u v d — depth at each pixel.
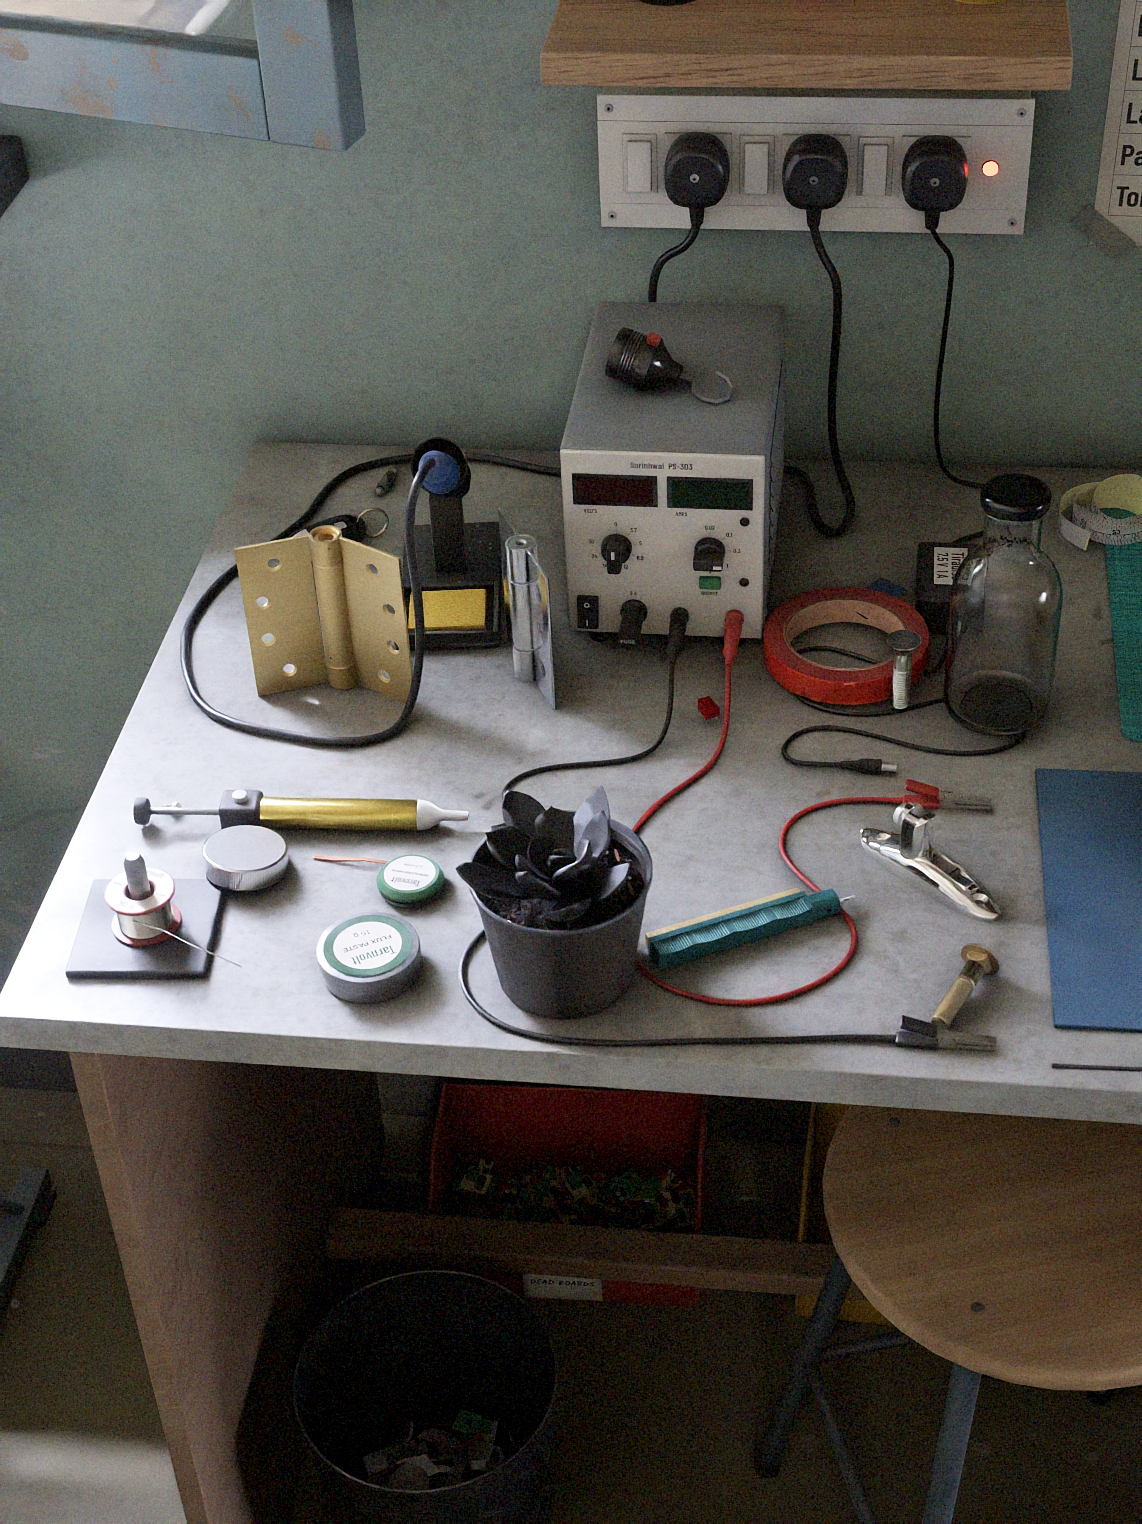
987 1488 1.875
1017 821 1.362
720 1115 2.165
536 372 1.691
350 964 1.263
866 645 1.508
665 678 1.489
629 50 1.306
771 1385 1.961
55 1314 2.053
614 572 1.457
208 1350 1.607
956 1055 1.215
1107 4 1.469
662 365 1.463
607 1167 2.138
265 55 1.430
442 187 1.608
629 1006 1.254
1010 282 1.597
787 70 1.296
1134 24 1.474
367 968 1.260
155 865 1.364
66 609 1.888
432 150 1.592
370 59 1.556
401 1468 1.836
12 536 1.848
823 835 1.360
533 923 1.220
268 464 1.721
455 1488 1.644
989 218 1.524
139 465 1.789
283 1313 1.819
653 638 1.524
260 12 1.413
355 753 1.441
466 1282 1.794
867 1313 1.993
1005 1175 1.525
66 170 1.638
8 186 1.605
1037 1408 1.932
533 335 1.672
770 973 1.270
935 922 1.297
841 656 1.499
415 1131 2.206
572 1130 2.111
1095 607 1.531
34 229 1.671
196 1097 1.546
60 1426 1.960
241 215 1.642
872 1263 1.472
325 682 1.500
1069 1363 1.406
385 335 1.688
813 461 1.691
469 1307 1.808
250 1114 1.688
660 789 1.400
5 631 1.911
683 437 1.435
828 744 1.428
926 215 1.509
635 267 1.627
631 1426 1.935
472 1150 2.142
